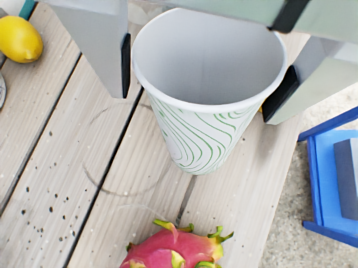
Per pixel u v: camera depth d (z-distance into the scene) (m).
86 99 0.298
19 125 0.297
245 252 0.250
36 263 0.261
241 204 0.260
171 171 0.273
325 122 0.818
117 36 0.095
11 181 0.283
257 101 0.107
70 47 0.316
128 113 0.291
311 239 0.975
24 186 0.280
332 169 0.886
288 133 0.273
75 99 0.300
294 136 0.272
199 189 0.267
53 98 0.302
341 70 0.099
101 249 0.260
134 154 0.280
